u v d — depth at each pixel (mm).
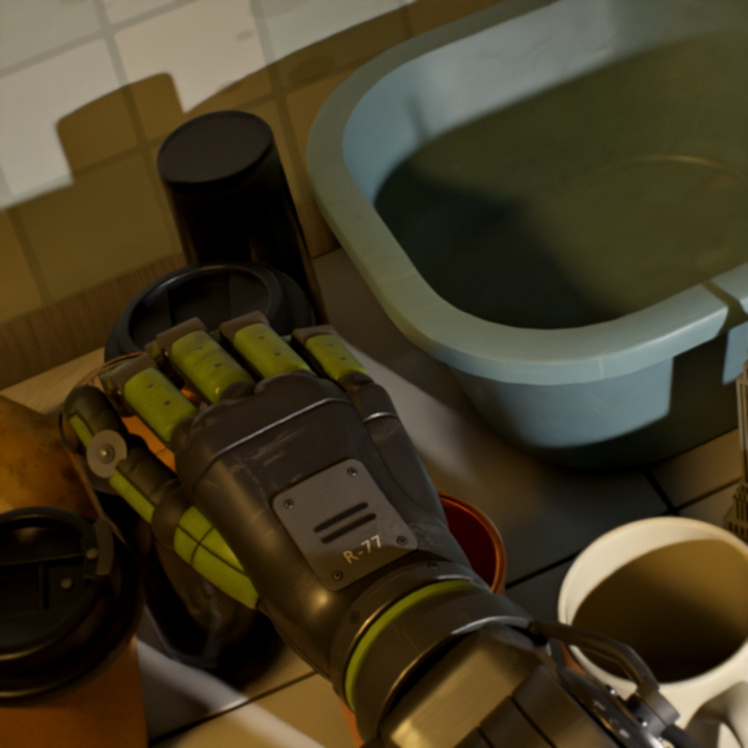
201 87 912
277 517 597
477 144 919
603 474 838
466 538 720
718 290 735
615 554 696
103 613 688
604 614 713
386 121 883
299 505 597
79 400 646
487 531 695
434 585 570
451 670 551
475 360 739
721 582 699
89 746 722
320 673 594
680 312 730
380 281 775
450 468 857
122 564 713
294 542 592
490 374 740
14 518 720
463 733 546
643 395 783
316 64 930
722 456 832
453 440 869
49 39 861
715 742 666
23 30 852
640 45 919
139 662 809
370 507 598
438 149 909
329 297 955
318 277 968
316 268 973
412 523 599
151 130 916
